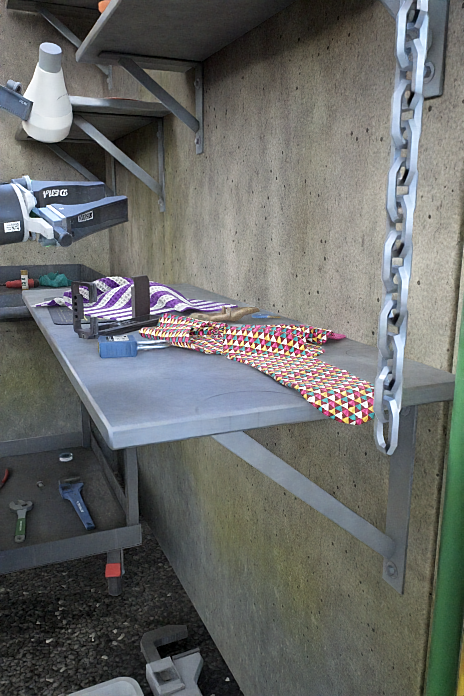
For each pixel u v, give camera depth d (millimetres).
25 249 2151
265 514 1140
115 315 962
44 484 1999
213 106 1209
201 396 563
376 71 729
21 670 1404
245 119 1077
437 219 654
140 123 1627
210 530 1444
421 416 705
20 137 1957
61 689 1349
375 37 725
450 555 582
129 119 1557
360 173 775
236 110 1109
